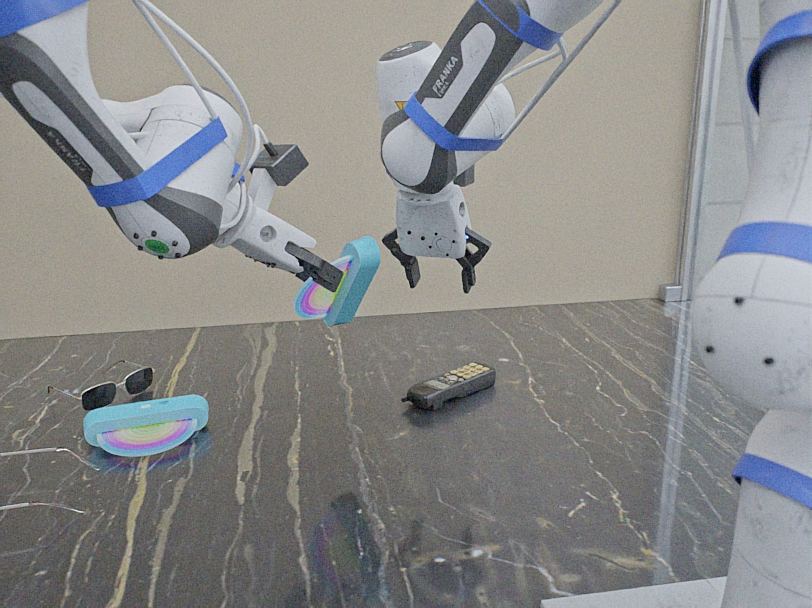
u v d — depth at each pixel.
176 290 1.510
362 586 0.706
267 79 1.421
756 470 0.478
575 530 0.791
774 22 0.420
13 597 0.700
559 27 0.636
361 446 0.993
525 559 0.742
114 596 0.698
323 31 1.412
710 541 0.767
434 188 0.769
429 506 0.843
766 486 0.464
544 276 1.636
